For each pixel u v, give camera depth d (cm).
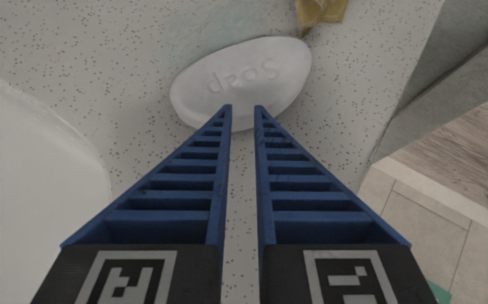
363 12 24.8
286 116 21.5
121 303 6.1
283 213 8.5
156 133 20.4
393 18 24.9
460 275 103.9
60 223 33.4
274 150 11.5
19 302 31.0
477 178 114.9
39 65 21.2
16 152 34.7
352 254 7.3
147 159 19.8
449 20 46.3
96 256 6.9
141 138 20.2
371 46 23.9
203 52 22.4
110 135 20.1
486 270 105.1
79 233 7.5
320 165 10.7
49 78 20.9
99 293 6.2
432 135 118.7
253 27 23.5
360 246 7.5
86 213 33.7
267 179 9.8
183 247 7.3
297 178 10.0
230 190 19.7
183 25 23.1
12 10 22.3
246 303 17.8
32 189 34.0
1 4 22.3
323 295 6.4
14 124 34.0
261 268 8.2
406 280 6.8
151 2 23.4
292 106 21.8
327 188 10.1
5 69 20.9
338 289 6.5
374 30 24.4
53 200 33.9
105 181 33.8
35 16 22.3
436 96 58.8
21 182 34.1
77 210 33.7
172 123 20.7
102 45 22.0
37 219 33.3
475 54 47.5
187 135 20.5
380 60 23.6
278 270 6.9
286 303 6.3
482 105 124.6
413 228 107.4
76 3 22.9
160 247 7.2
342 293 6.5
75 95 20.7
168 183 9.7
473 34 46.4
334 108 22.0
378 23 24.6
